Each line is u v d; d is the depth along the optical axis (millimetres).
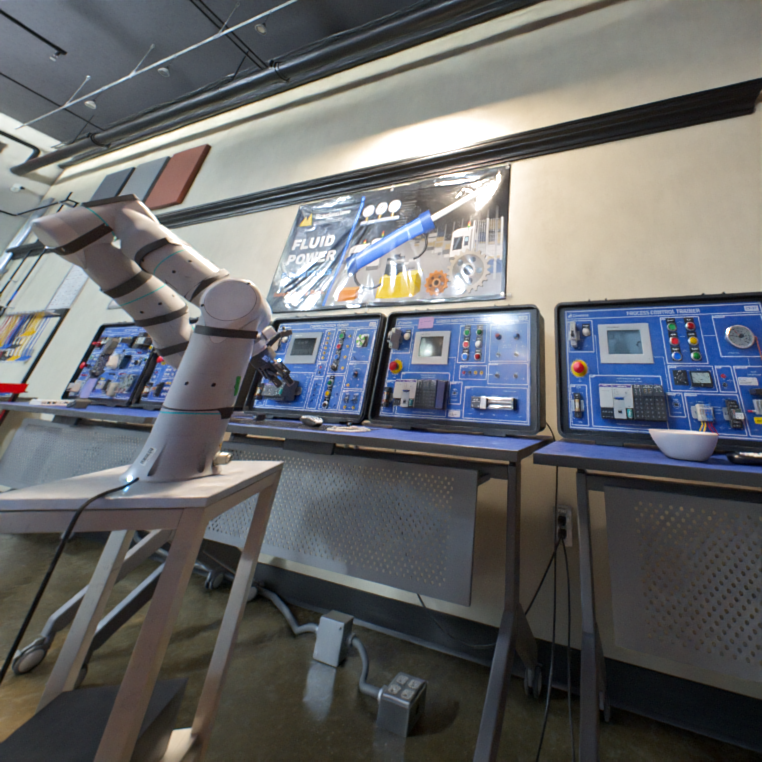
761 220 1442
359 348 1510
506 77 2411
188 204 3224
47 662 1066
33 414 2651
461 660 1157
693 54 1933
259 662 1107
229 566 1376
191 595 1452
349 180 2436
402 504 969
